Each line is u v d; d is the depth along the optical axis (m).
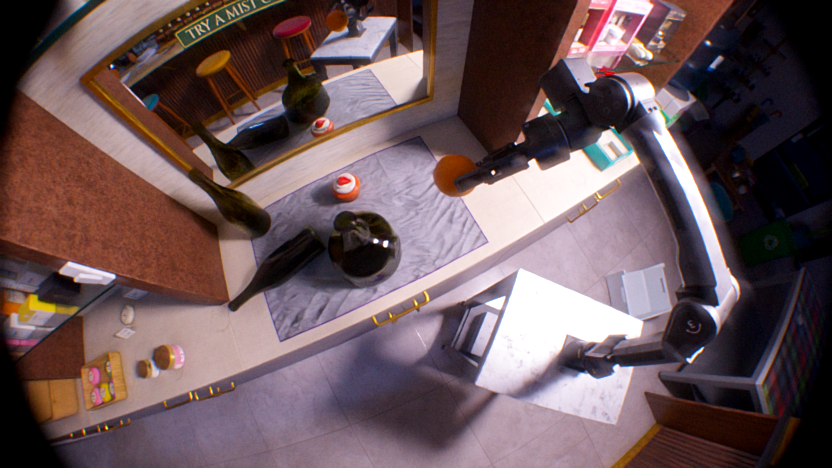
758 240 1.265
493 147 0.689
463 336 1.139
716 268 0.165
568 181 0.701
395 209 0.665
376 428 1.150
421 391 1.231
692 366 0.969
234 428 1.091
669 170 0.186
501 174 0.312
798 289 0.623
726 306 0.159
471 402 1.203
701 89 1.456
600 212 1.610
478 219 0.655
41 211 0.143
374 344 1.327
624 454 0.992
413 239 0.636
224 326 0.548
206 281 0.507
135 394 0.444
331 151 0.676
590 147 0.717
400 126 0.724
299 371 1.257
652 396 1.059
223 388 0.962
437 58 0.550
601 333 0.539
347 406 1.193
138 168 0.355
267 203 0.678
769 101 1.343
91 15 0.125
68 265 0.174
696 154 1.895
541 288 0.589
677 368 1.164
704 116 1.402
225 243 0.634
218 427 1.080
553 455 1.049
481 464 1.059
